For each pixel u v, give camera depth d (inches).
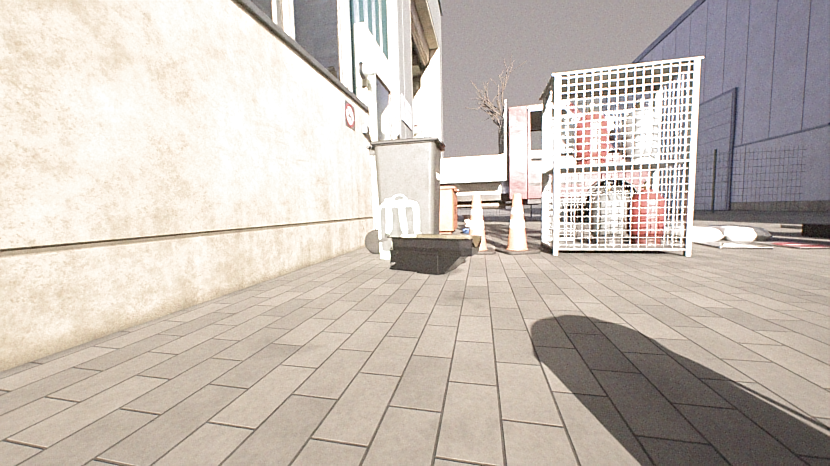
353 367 27.76
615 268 67.13
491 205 260.92
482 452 17.73
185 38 47.11
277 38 68.65
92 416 21.90
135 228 40.05
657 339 31.75
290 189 72.87
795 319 36.02
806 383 23.50
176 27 45.73
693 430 18.99
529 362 27.79
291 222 73.14
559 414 20.78
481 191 256.59
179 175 45.98
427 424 20.16
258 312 43.91
